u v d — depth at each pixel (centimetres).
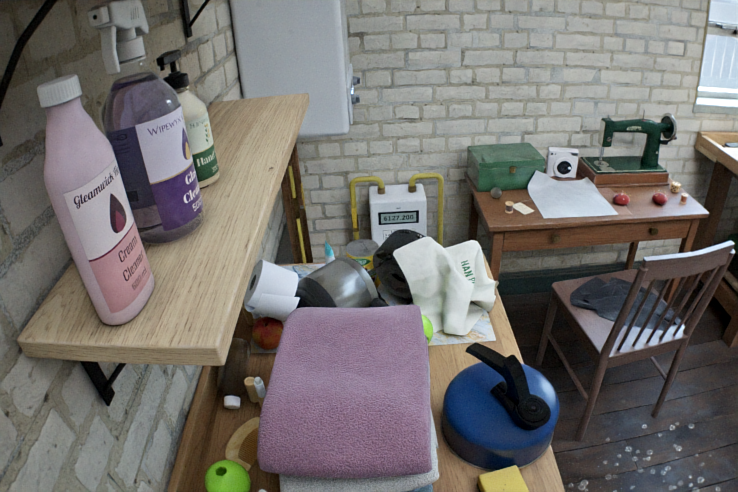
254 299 93.2
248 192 60.2
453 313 97.9
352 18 177.7
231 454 74.4
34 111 41.8
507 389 71.1
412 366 66.9
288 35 118.1
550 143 206.5
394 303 109.1
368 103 196.2
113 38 38.4
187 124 57.0
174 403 72.8
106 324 38.8
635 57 185.2
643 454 156.4
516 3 174.8
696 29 177.1
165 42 76.5
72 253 34.5
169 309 40.6
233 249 48.8
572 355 207.6
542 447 70.1
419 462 55.1
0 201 36.8
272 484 70.3
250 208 56.4
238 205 57.3
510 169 186.8
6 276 37.2
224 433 79.3
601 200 180.4
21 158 40.2
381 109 197.6
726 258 127.2
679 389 180.7
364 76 190.3
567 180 197.3
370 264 109.6
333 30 117.8
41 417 39.1
